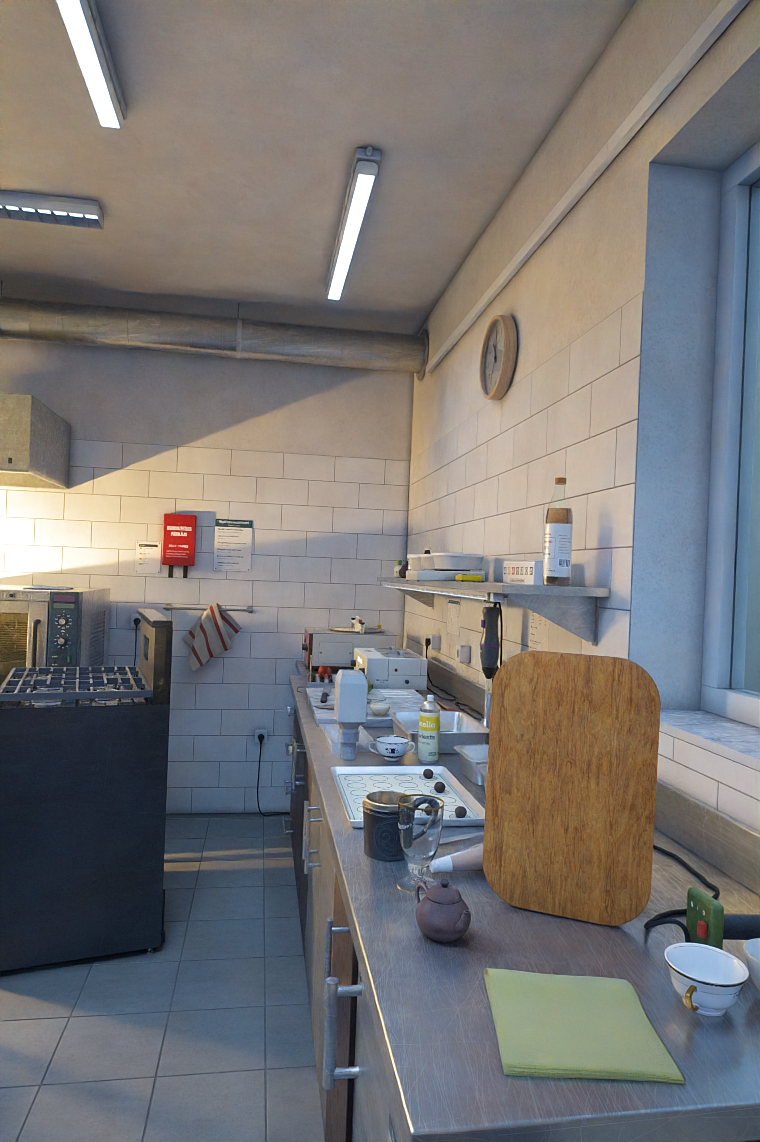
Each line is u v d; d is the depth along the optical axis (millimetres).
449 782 1791
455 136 2355
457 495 3236
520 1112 695
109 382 4052
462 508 3147
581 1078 746
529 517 2351
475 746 1928
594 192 1972
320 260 3331
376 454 4297
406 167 2545
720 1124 714
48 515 4004
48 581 4007
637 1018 845
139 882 2593
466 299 3225
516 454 2495
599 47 1940
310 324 4197
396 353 3957
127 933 2581
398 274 3452
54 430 3710
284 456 4207
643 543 1696
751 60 1351
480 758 1928
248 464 4174
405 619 4282
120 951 2573
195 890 3161
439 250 3182
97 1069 2018
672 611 1709
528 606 1829
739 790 1288
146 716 2592
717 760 1351
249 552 4177
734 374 1663
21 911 2449
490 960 969
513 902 1124
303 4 1832
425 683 3164
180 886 3194
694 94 1515
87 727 2518
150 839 2605
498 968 950
